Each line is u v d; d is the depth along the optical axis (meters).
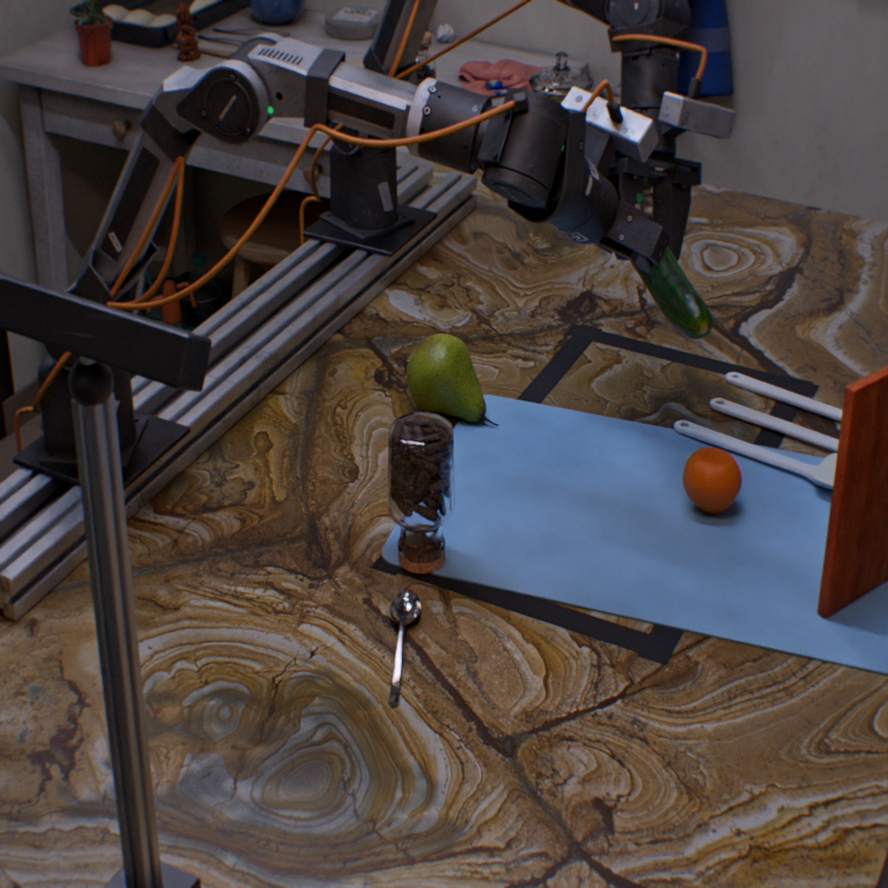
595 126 1.377
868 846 1.196
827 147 3.049
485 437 1.681
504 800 1.239
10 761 1.269
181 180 1.386
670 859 1.187
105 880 1.165
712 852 1.192
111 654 1.047
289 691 1.345
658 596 1.453
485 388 1.772
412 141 1.251
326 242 2.003
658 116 1.575
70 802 1.232
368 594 1.458
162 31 3.243
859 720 1.316
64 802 1.232
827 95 3.010
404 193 2.126
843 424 1.346
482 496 1.588
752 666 1.374
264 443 1.674
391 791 1.246
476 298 1.955
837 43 2.962
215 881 1.166
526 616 1.432
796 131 3.067
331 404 1.741
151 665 1.371
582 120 1.317
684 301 1.488
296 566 1.493
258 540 1.528
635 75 1.579
